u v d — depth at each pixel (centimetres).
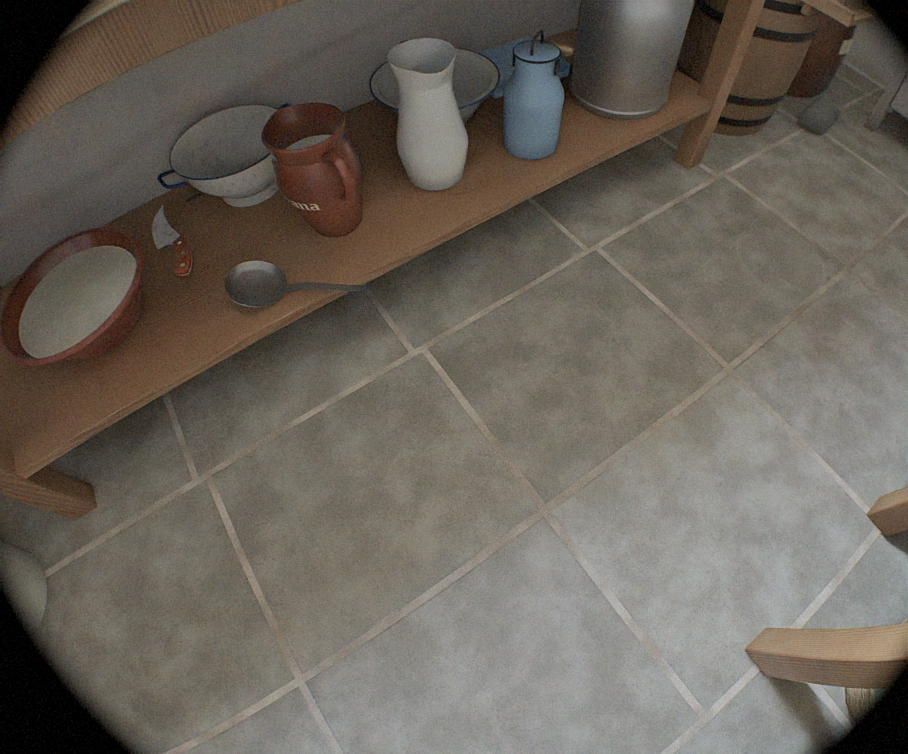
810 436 90.2
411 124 83.4
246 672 72.2
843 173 130.8
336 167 72.4
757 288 109.1
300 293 84.1
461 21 115.7
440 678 71.9
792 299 107.3
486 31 122.1
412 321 106.9
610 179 129.1
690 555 80.2
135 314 78.4
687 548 80.8
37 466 69.5
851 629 52.2
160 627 75.5
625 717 68.0
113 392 74.9
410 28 109.6
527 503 85.9
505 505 85.8
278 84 101.7
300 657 73.5
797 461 87.8
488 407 95.6
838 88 156.8
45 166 82.2
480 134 105.9
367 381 99.5
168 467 90.7
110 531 84.1
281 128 77.5
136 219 96.4
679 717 67.4
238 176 84.5
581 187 127.7
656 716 67.8
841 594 75.0
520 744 66.7
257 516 85.6
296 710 69.4
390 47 110.6
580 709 68.9
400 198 95.7
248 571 80.8
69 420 72.4
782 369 98.0
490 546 82.4
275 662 73.1
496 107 111.3
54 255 78.9
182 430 94.7
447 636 75.1
